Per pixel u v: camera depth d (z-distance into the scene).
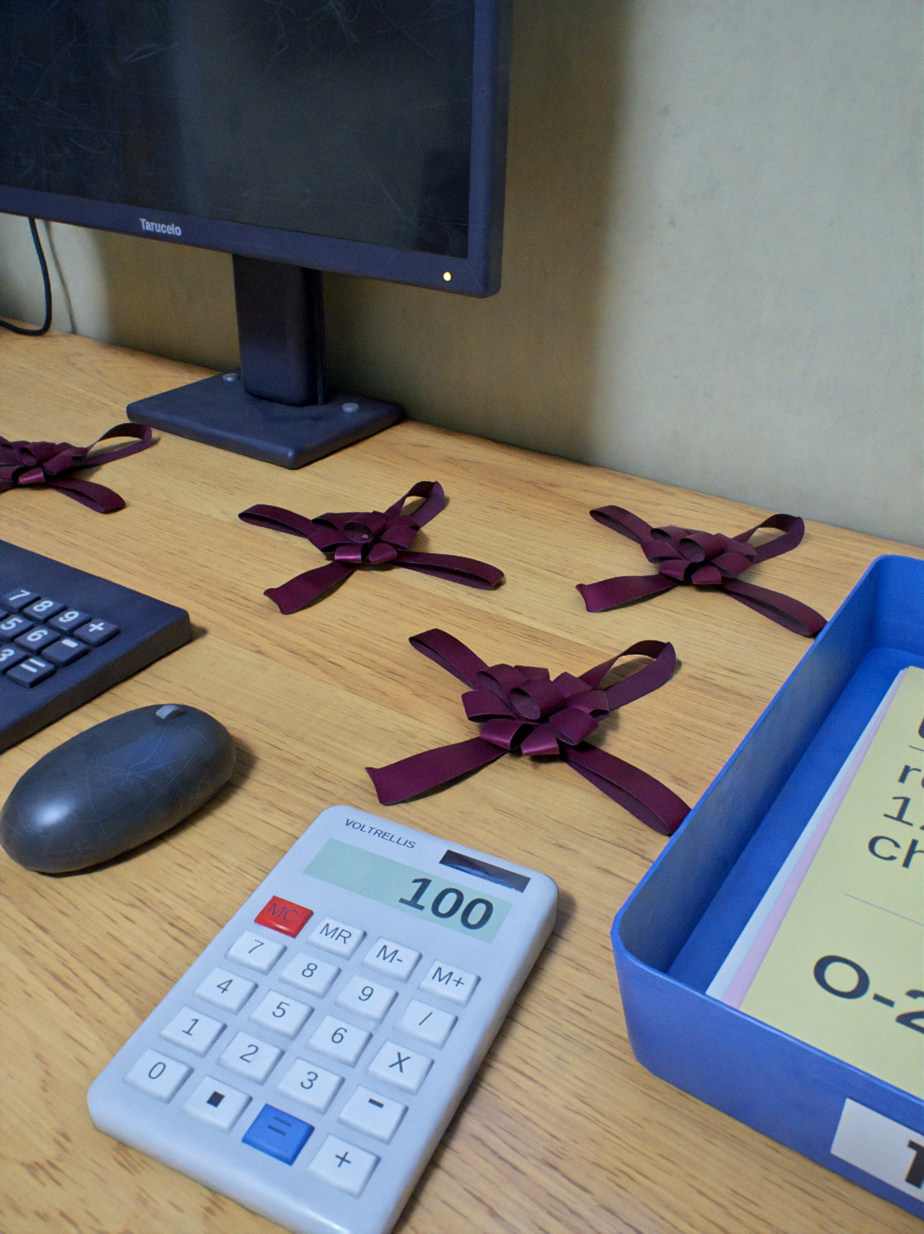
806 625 0.578
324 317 0.892
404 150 0.589
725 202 0.673
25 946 0.378
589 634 0.580
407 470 0.780
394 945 0.358
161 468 0.771
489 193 0.575
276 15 0.600
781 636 0.583
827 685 0.497
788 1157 0.315
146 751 0.423
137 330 1.028
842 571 0.654
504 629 0.582
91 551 0.652
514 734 0.487
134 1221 0.294
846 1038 0.345
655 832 0.440
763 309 0.686
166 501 0.720
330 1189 0.290
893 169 0.613
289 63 0.608
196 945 0.381
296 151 0.630
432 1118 0.308
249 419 0.821
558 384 0.793
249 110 0.637
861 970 0.369
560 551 0.669
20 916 0.391
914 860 0.419
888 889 0.404
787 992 0.360
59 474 0.750
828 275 0.656
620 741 0.495
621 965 0.315
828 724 0.503
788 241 0.661
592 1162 0.312
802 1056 0.287
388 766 0.450
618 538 0.688
